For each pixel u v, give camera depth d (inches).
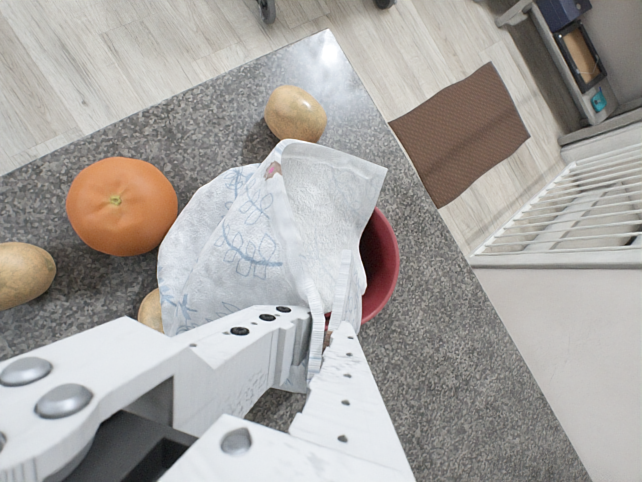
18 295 7.51
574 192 69.24
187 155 10.40
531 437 14.16
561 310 28.90
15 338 8.59
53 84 39.67
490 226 60.72
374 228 8.79
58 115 39.62
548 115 68.43
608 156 61.73
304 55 12.00
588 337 24.76
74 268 9.17
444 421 12.75
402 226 12.80
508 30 66.54
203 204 7.66
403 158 13.06
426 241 13.11
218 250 5.74
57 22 40.27
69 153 9.33
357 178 7.71
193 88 10.62
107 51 41.95
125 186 7.94
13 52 38.49
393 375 12.18
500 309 34.08
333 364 3.22
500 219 61.67
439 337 12.97
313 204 7.42
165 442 1.98
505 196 62.54
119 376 1.99
